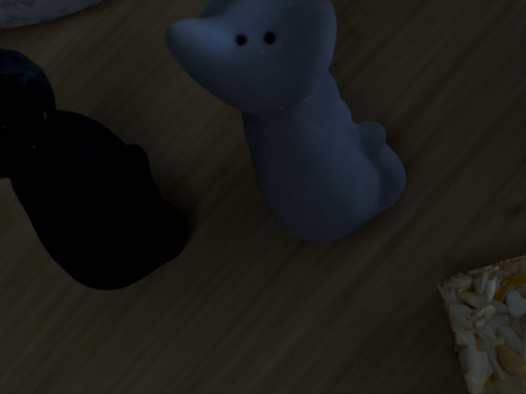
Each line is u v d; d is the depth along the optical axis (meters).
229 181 0.311
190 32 0.201
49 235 0.265
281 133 0.246
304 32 0.205
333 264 0.299
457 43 0.318
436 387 0.285
